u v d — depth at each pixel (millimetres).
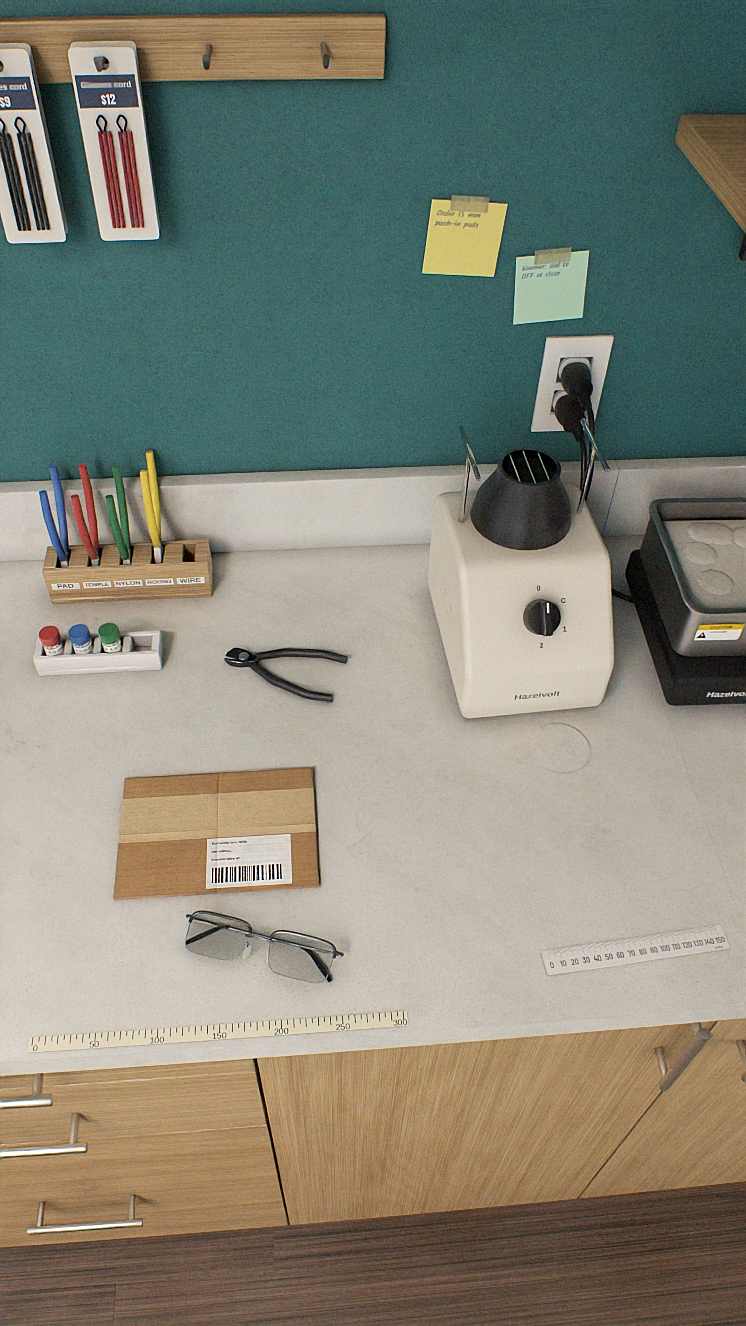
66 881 847
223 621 1059
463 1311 1407
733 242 919
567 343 982
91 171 784
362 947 812
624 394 1040
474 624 913
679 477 1105
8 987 782
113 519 982
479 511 931
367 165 839
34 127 755
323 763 937
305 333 955
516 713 971
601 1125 1127
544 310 954
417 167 843
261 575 1109
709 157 773
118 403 996
